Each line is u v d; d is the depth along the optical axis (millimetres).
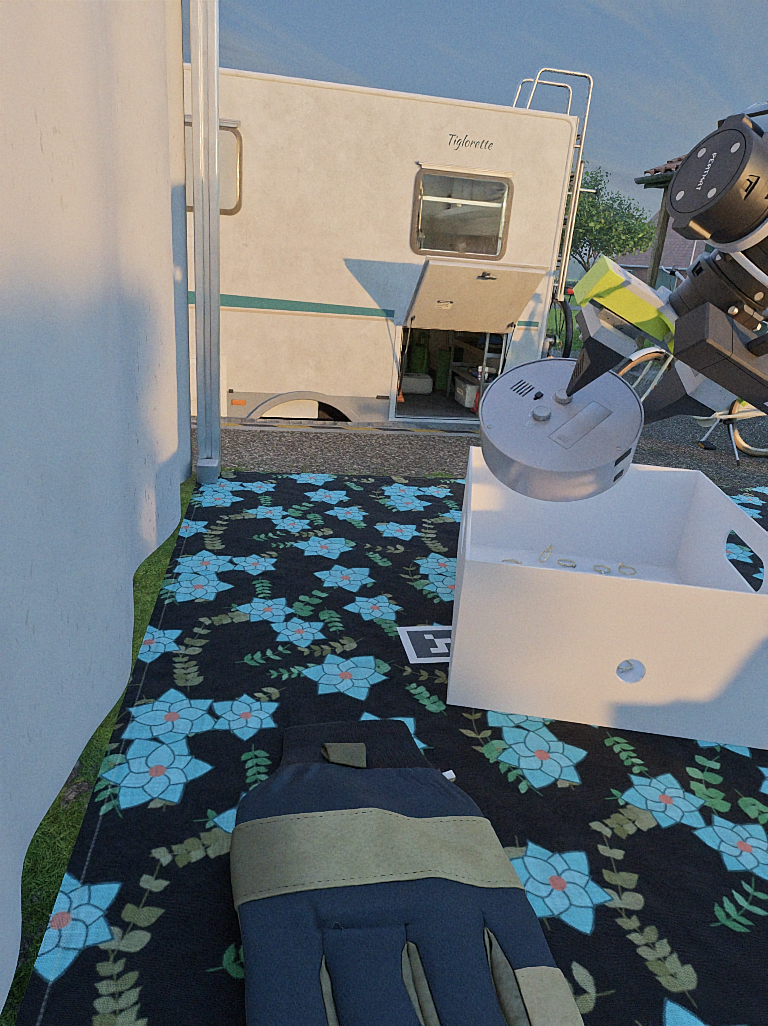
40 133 335
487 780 442
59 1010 291
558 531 791
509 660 496
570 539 792
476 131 4201
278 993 286
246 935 305
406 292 4464
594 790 442
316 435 4232
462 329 4534
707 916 360
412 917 316
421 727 488
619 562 791
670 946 342
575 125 4297
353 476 1032
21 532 339
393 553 773
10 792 331
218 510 856
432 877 336
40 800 381
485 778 444
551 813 420
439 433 4554
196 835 383
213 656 551
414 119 4113
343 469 3615
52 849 1250
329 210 4202
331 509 891
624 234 40088
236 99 3904
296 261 4270
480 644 495
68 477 392
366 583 696
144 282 641
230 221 4120
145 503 695
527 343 4740
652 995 318
